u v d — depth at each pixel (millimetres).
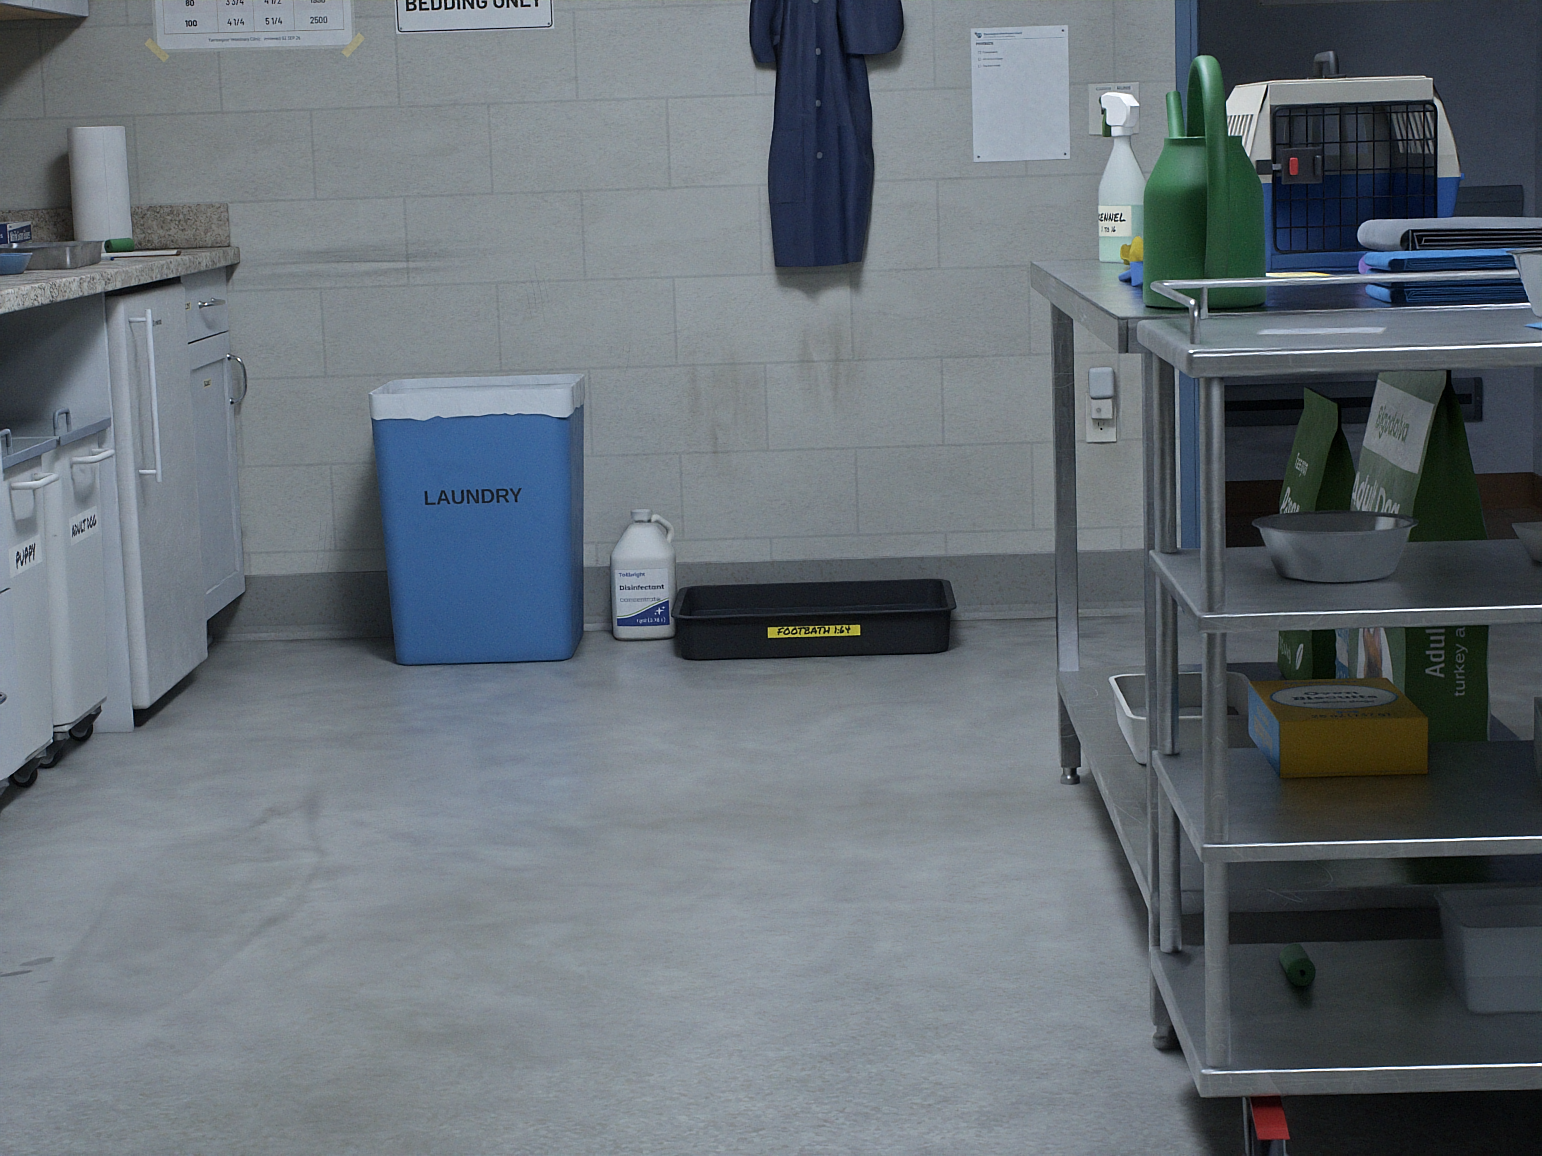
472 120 6485
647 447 6589
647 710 5680
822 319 6536
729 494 6601
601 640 6497
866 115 6428
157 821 4868
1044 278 4501
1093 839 4533
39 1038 3684
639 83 6465
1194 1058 2969
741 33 6443
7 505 4889
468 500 6181
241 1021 3728
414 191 6511
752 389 6563
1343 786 3122
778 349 6549
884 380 6555
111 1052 3617
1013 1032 3577
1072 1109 3289
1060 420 4819
